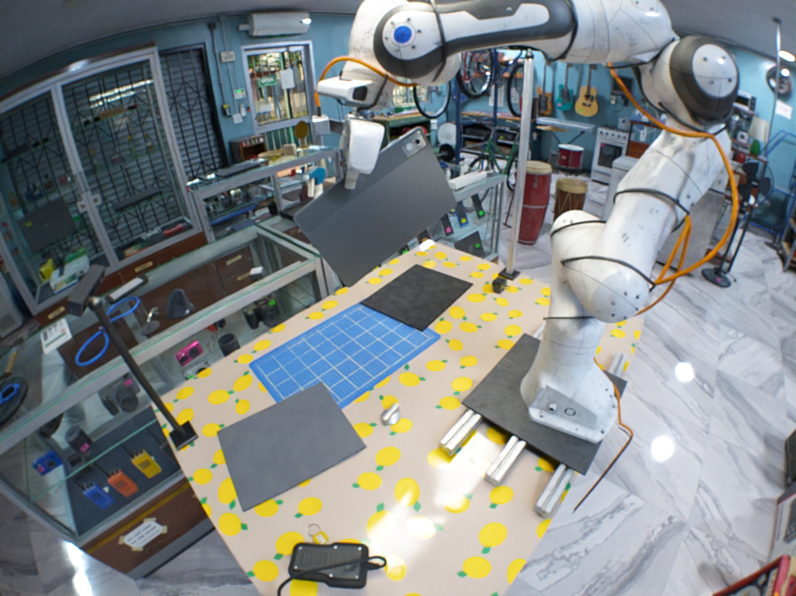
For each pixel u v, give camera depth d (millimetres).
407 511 570
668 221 414
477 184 1696
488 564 481
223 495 591
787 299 2248
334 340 956
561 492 544
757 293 2360
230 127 3894
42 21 1176
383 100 499
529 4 320
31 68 1826
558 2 312
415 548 514
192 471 629
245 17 3322
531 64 778
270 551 507
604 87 4469
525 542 504
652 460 1358
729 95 275
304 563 466
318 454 664
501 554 493
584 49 361
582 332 557
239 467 637
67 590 823
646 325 2145
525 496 574
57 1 1050
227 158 4061
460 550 506
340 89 445
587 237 491
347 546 499
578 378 609
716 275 2544
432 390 801
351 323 1013
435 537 528
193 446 680
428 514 564
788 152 2831
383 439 699
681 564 938
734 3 1447
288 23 3584
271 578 468
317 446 679
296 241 1237
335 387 818
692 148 362
